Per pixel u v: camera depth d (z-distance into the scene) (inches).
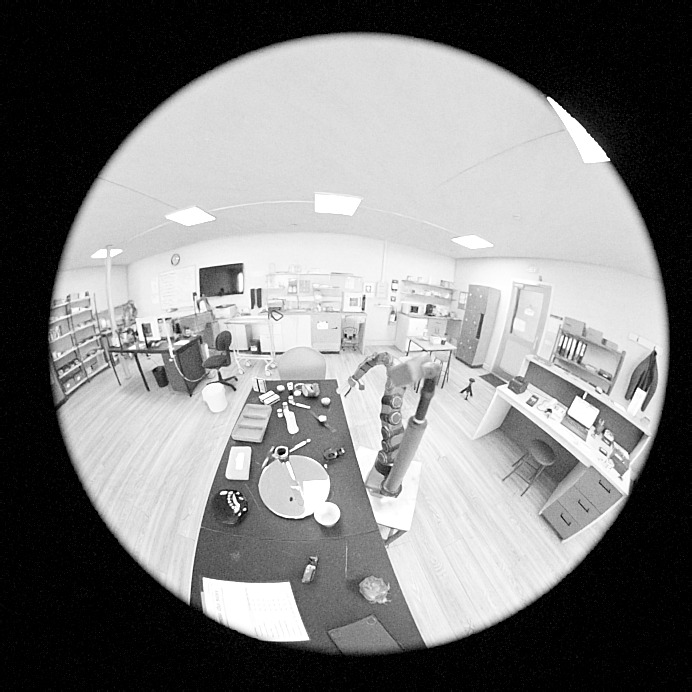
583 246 31.38
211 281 115.72
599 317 37.95
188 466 34.58
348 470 25.46
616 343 26.83
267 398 40.59
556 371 38.06
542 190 22.24
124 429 28.45
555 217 29.75
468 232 85.10
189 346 73.59
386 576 8.82
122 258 53.54
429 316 158.23
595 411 19.76
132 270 77.61
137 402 46.58
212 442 48.70
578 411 26.08
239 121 13.25
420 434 15.01
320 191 60.40
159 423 44.10
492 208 48.54
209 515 11.60
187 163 18.63
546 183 18.42
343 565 10.33
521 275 93.95
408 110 15.28
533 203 31.06
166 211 37.49
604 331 35.07
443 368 133.92
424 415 14.75
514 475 39.70
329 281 146.46
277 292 138.73
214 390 66.56
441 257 161.45
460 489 40.91
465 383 111.26
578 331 48.50
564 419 28.89
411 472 29.27
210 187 37.30
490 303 116.42
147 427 38.29
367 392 98.31
